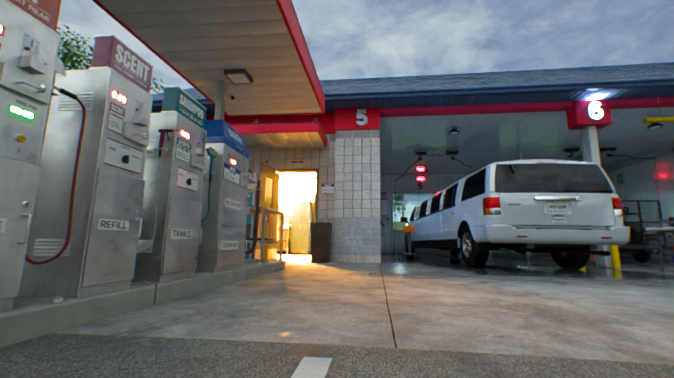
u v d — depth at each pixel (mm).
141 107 2015
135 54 2003
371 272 4515
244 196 3537
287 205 11191
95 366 1043
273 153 7629
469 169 13813
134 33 3662
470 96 6761
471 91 6606
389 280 3542
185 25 3528
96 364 1060
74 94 1634
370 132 7244
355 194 7033
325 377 967
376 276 3971
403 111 7357
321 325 1571
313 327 1532
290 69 4366
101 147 1727
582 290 3003
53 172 1722
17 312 1289
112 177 1777
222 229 3028
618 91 6510
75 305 1524
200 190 2682
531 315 1878
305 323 1606
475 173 5903
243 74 4391
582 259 5558
